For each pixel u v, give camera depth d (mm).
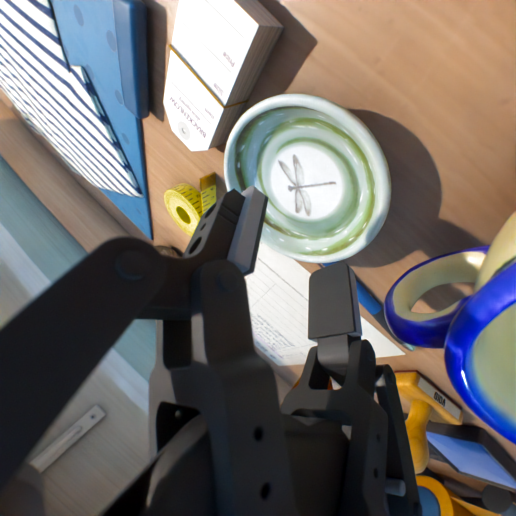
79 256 457
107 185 354
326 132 101
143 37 128
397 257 131
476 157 81
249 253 61
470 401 60
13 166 461
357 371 74
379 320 160
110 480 324
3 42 262
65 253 449
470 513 239
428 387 175
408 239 120
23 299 389
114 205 430
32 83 285
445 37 65
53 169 492
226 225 65
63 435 322
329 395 73
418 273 92
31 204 463
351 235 123
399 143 95
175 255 343
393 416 78
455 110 76
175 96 132
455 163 86
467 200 91
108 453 340
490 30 58
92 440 340
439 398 173
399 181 104
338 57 87
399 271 136
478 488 257
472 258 82
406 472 70
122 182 299
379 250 136
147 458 355
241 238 61
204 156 179
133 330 435
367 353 81
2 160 477
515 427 58
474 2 56
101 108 220
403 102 84
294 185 132
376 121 95
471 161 82
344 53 85
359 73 87
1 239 415
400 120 89
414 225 113
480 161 80
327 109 84
